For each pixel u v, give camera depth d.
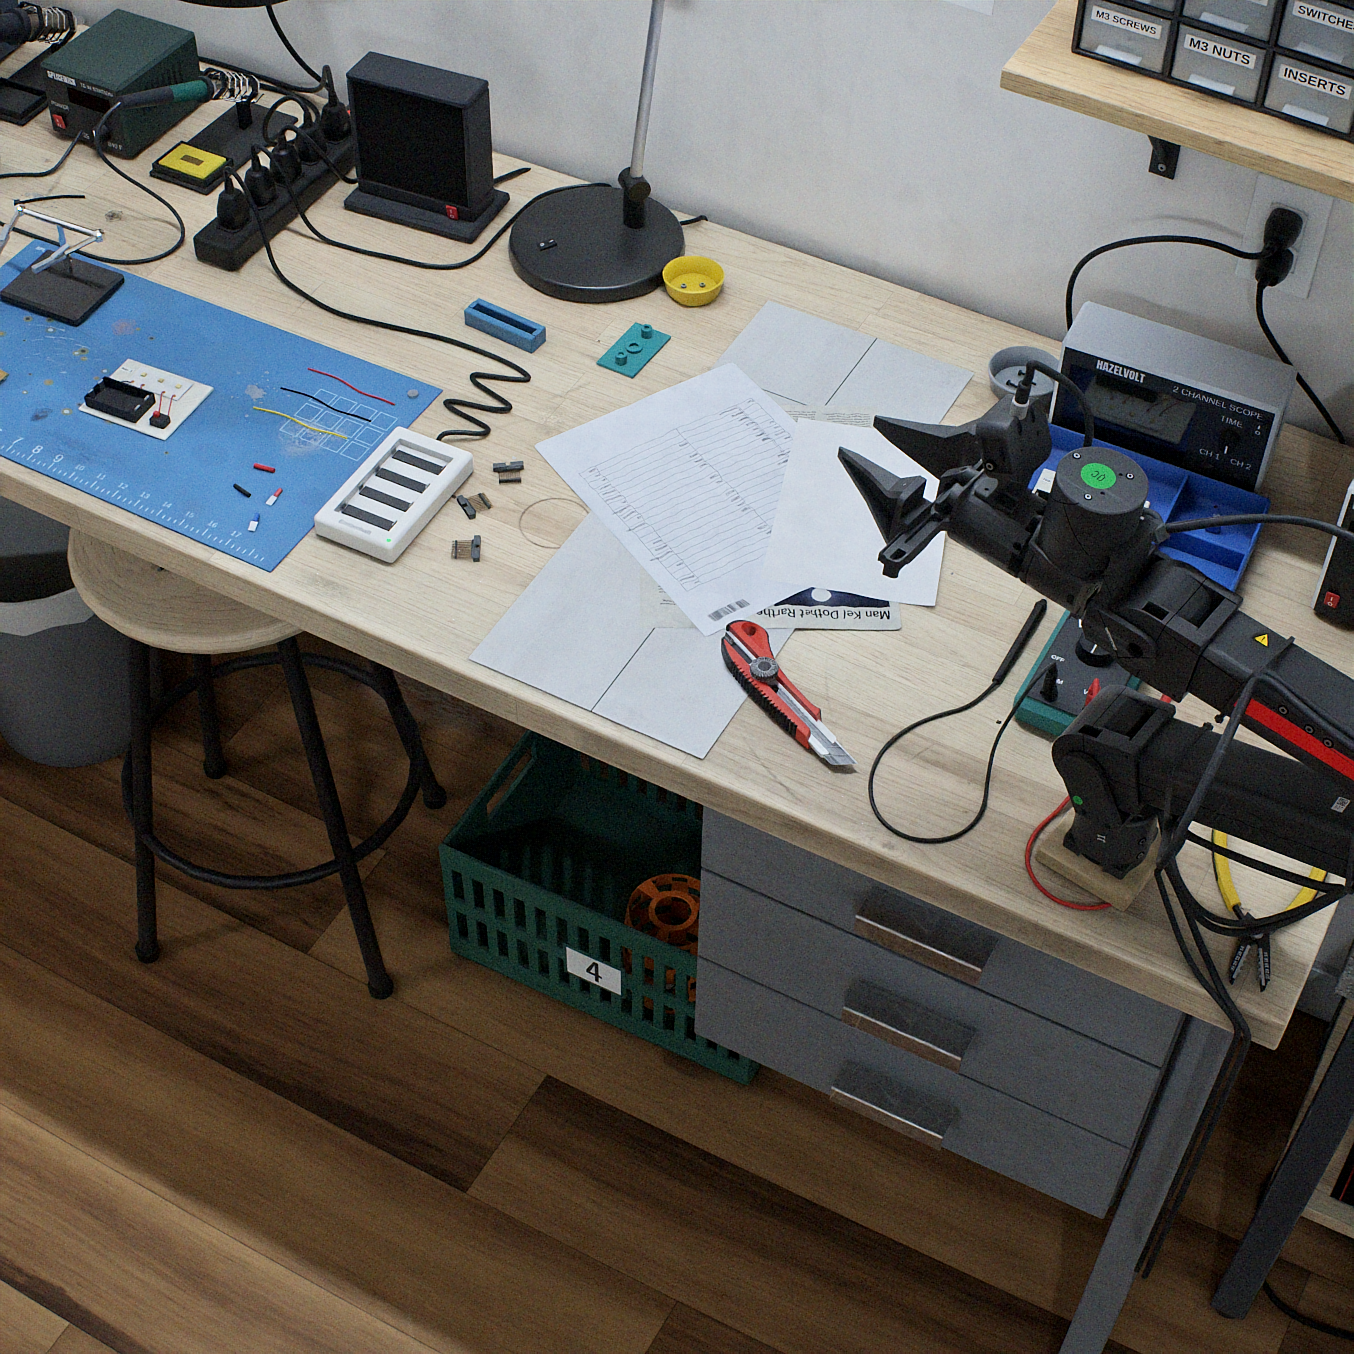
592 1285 2.287
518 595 1.794
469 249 2.112
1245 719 1.389
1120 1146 1.794
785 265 2.098
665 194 2.174
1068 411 1.898
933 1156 2.397
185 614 2.104
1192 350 1.842
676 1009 2.404
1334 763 1.359
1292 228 1.794
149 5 2.357
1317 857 1.421
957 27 1.862
